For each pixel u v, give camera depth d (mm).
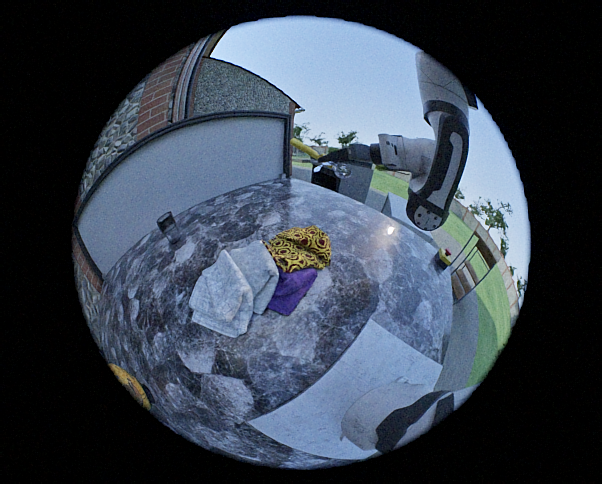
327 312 227
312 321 212
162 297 178
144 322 94
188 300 201
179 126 209
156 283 198
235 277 206
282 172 937
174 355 88
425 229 168
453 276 989
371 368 121
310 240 296
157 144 181
